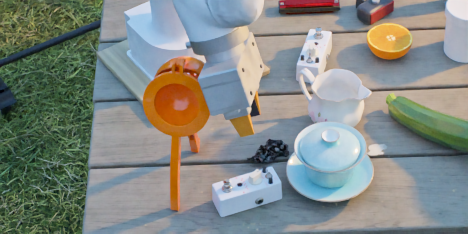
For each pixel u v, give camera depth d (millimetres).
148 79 1856
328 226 1633
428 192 1671
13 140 2829
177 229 1641
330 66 1875
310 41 1868
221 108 1510
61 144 2827
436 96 1814
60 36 2913
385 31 1883
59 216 2649
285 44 1919
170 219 1655
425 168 1705
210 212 1662
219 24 1482
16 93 2954
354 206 1658
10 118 2905
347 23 1952
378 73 1858
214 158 1738
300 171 1692
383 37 1872
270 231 1632
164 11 1769
